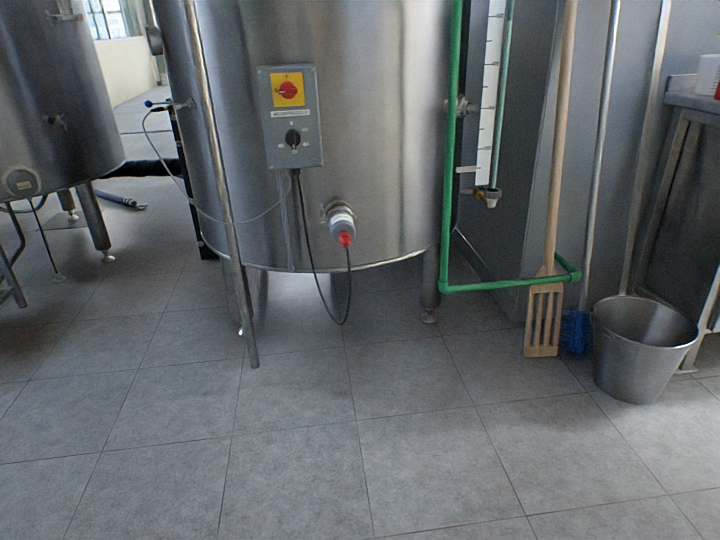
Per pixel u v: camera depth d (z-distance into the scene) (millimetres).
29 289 2409
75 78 2270
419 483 1325
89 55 2378
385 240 1543
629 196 1778
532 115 1652
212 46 1285
